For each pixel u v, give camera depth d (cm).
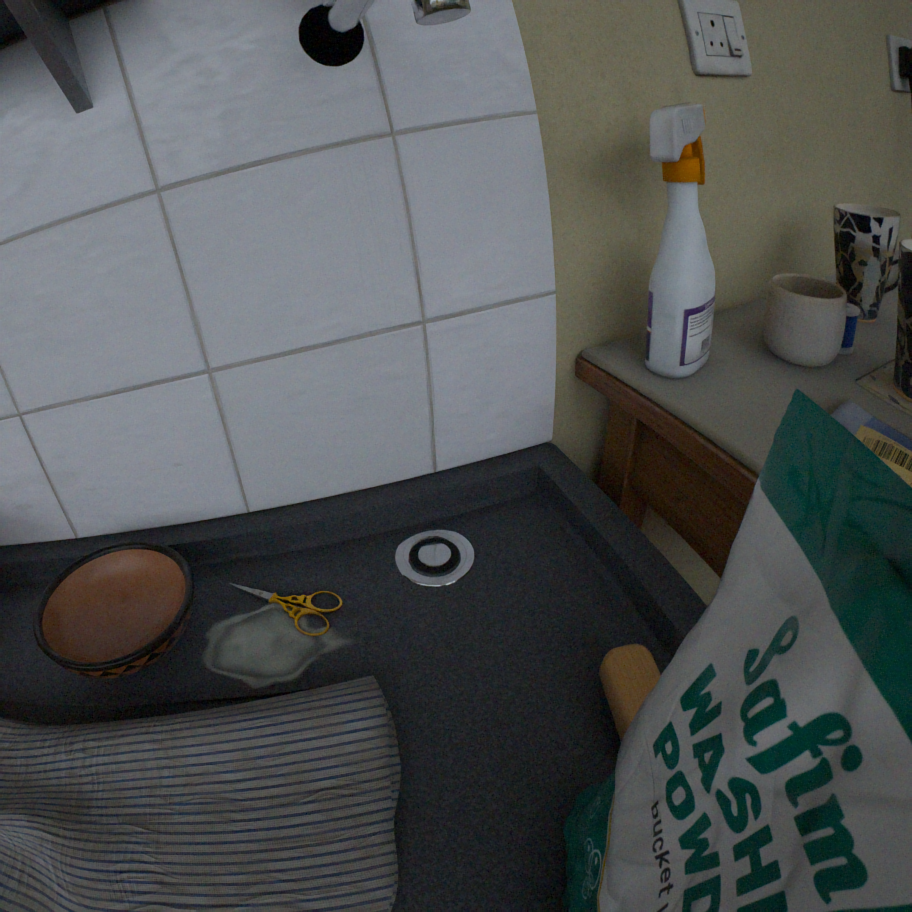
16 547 53.8
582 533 33.5
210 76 34.3
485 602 32.8
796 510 6.5
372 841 19.0
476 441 43.8
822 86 22.6
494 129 33.3
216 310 41.5
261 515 48.2
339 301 40.2
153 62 34.2
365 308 40.2
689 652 9.0
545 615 29.3
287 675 33.0
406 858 17.9
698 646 8.7
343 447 45.3
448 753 23.1
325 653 33.9
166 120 35.9
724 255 33.8
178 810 23.7
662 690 9.6
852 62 19.2
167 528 50.5
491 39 30.4
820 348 19.8
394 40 31.7
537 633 28.3
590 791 14.7
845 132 23.4
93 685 36.4
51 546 52.5
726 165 30.3
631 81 29.8
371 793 21.8
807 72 22.8
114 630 39.2
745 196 30.9
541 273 37.2
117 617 40.6
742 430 21.2
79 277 41.4
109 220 39.4
